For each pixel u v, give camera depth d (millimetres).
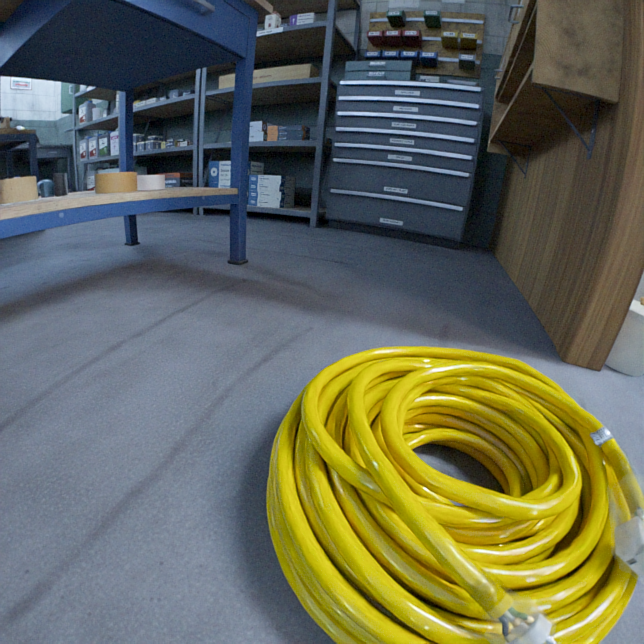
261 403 399
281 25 1668
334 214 1902
